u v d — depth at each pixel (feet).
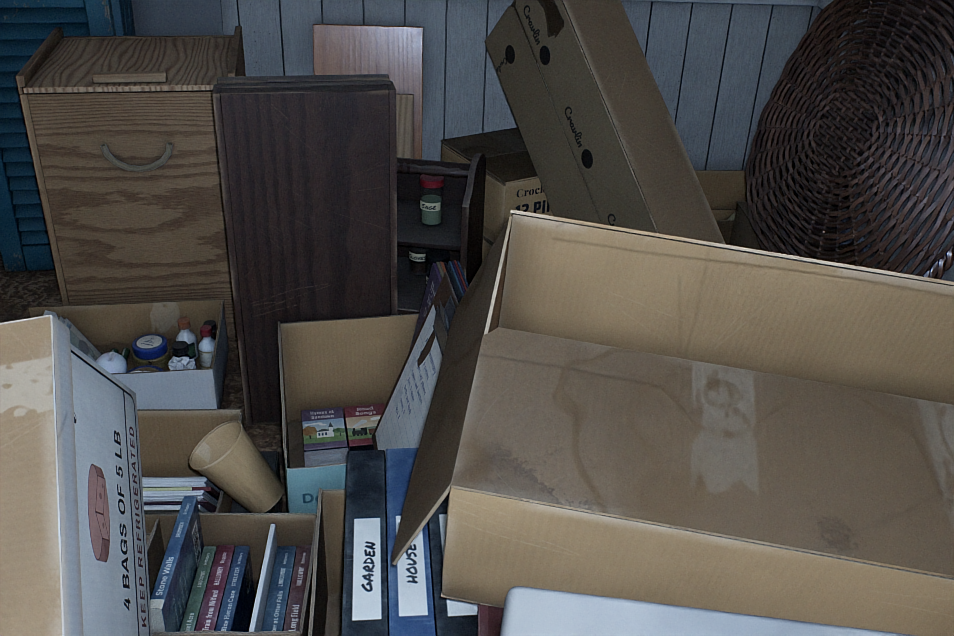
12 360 2.839
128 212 5.638
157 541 3.962
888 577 2.410
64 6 6.016
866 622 2.581
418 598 3.166
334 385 5.316
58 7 6.016
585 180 5.798
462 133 7.320
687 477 2.499
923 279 3.106
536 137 6.155
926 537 2.429
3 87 6.204
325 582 4.173
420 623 3.075
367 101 4.581
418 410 4.537
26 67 5.289
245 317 5.036
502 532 2.559
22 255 6.786
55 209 5.553
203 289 5.970
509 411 2.599
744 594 2.581
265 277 4.942
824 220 4.964
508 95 6.329
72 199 5.540
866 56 5.046
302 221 4.826
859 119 4.940
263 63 6.986
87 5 6.037
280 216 4.790
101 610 2.920
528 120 6.190
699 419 2.625
